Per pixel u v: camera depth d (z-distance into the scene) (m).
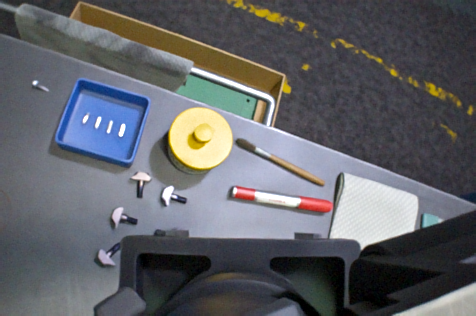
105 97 0.496
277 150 0.550
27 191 0.436
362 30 1.829
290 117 1.563
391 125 1.709
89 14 1.336
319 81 1.657
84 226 0.446
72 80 0.492
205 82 1.448
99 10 1.302
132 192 0.475
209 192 0.504
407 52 1.884
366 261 0.080
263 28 1.653
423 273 0.053
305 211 0.536
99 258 0.428
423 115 1.791
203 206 0.497
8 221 0.419
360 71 1.745
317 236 0.190
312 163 0.560
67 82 0.489
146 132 0.502
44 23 0.544
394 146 1.681
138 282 0.158
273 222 0.518
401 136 1.709
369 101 1.709
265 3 1.698
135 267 0.154
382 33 1.867
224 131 0.477
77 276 0.427
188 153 0.456
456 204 0.623
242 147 0.536
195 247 0.156
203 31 1.562
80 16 1.345
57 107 0.476
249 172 0.528
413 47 1.910
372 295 0.081
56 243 0.430
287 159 0.550
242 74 1.495
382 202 0.558
